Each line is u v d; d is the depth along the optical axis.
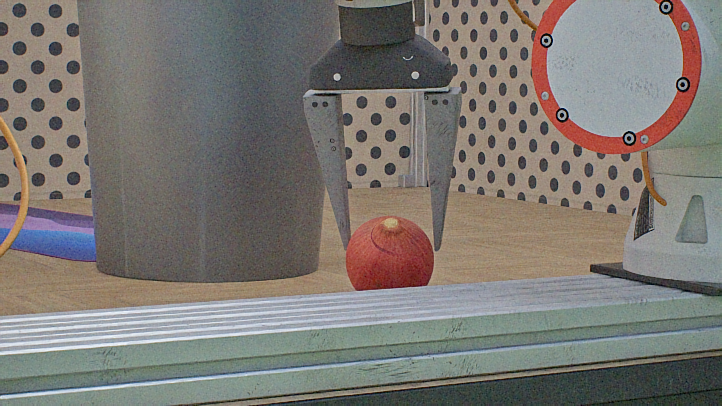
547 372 1.096
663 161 1.223
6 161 2.242
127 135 1.490
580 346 1.118
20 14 2.234
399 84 1.311
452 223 2.024
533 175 2.318
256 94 1.477
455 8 2.469
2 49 2.226
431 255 1.345
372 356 1.046
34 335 0.973
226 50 1.461
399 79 1.309
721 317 1.188
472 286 1.198
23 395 0.928
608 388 1.118
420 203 2.280
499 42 2.376
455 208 2.215
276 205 1.506
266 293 1.432
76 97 2.283
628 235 1.252
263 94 1.480
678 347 1.161
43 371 0.932
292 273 1.532
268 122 1.487
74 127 2.285
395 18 1.291
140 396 0.963
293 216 1.522
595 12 1.080
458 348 1.078
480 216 2.113
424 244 1.338
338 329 1.024
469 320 1.072
